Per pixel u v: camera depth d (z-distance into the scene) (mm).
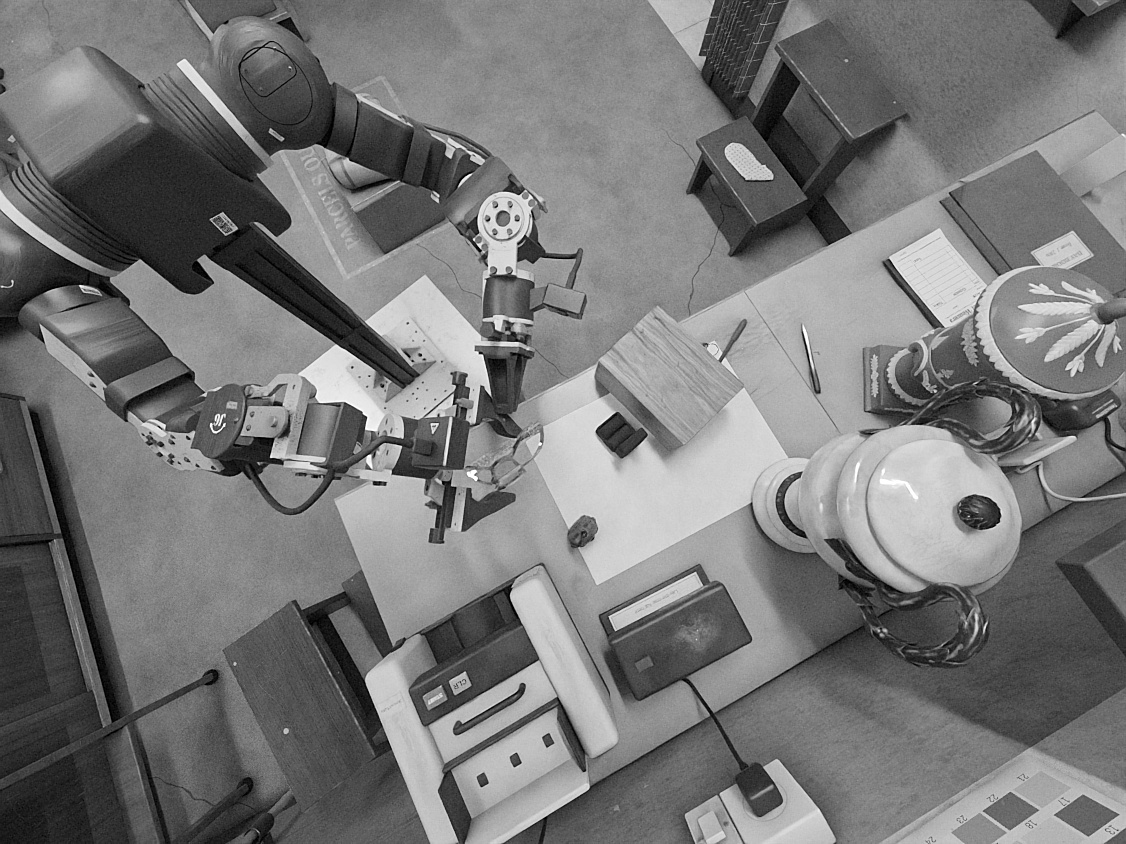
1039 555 646
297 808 1191
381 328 1130
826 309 804
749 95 1669
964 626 372
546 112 1817
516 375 476
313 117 424
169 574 1475
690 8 1908
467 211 463
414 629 710
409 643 634
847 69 1222
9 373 1641
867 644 651
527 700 563
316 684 935
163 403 430
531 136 1795
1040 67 944
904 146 1260
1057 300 503
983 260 816
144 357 418
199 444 349
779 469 714
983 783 396
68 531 1509
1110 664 441
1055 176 816
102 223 375
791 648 690
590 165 1759
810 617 698
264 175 1791
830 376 778
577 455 760
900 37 1147
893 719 507
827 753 508
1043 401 735
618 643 612
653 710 677
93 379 401
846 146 1257
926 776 427
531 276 431
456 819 508
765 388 777
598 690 570
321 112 427
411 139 503
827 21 1258
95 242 392
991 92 1035
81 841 1134
